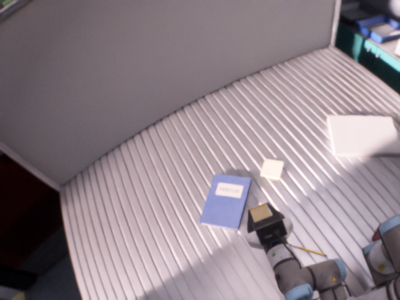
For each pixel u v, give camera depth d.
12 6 0.347
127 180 0.978
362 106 1.117
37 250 1.345
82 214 0.924
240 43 1.015
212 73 1.073
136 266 0.841
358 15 1.537
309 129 1.060
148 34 0.736
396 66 1.345
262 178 0.969
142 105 0.979
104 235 0.893
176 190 0.968
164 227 0.897
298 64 1.240
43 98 0.637
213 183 0.944
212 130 1.064
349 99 1.134
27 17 0.406
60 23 0.493
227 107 1.117
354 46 1.517
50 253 1.462
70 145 0.868
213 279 0.827
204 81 1.085
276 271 0.568
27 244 1.243
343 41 1.566
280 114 1.093
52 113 0.706
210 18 0.829
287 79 1.190
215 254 0.860
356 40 1.464
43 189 1.110
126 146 1.049
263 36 1.047
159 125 1.089
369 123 1.037
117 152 1.038
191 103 1.137
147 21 0.691
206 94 1.157
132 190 0.959
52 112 0.704
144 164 1.020
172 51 0.859
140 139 1.061
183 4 0.715
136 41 0.729
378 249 0.590
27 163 0.754
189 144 1.038
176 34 0.806
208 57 0.986
